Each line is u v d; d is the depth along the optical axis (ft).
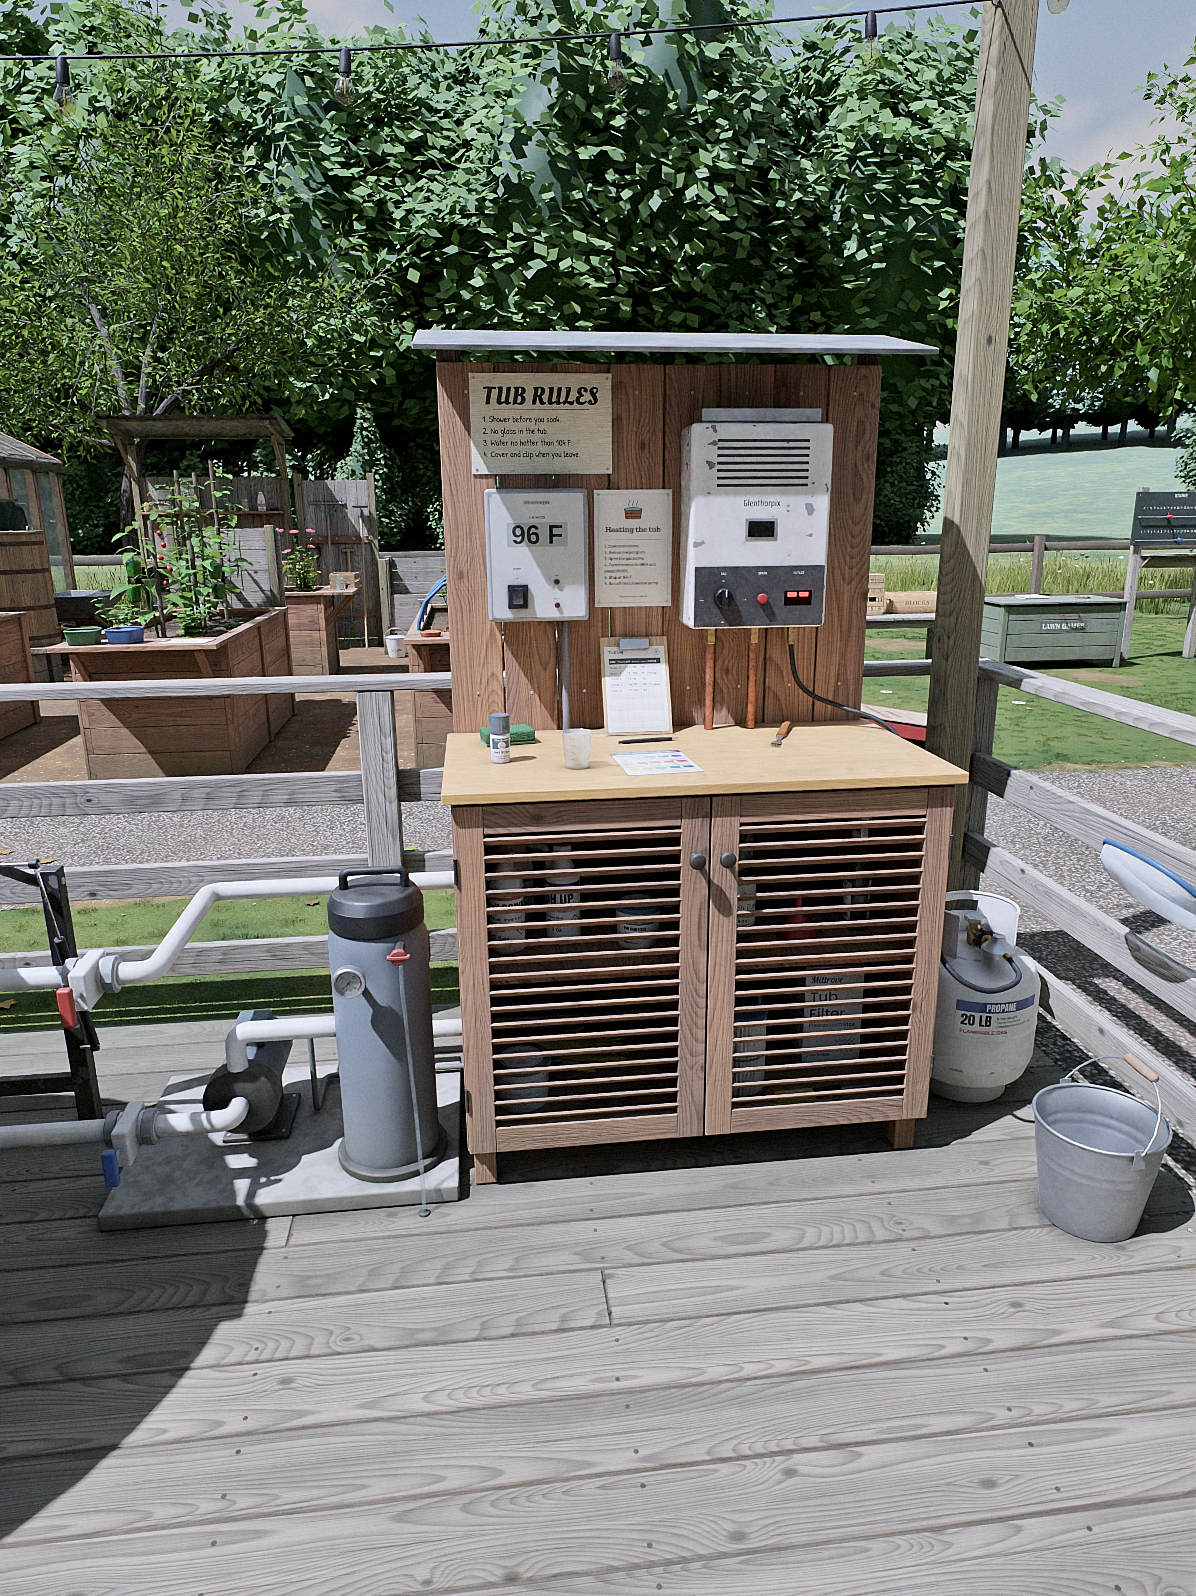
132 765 17.655
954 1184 6.960
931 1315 5.831
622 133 105.694
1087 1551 4.506
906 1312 5.854
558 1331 5.753
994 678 8.623
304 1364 5.532
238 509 34.012
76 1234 6.548
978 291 7.769
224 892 7.622
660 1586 4.372
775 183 107.885
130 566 18.449
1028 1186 6.933
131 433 32.933
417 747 18.189
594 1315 5.851
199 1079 8.084
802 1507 4.715
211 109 108.261
